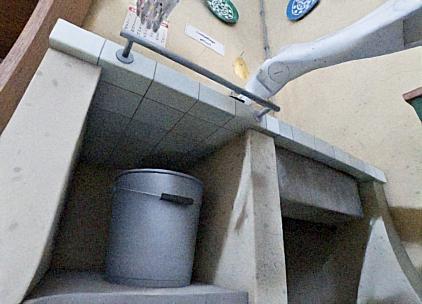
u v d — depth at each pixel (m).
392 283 0.741
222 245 0.534
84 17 1.032
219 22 1.654
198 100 0.480
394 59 0.998
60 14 0.688
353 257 0.846
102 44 0.397
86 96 0.369
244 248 0.468
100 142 0.677
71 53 0.377
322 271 0.934
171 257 0.452
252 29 1.888
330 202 0.697
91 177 0.827
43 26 0.588
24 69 0.546
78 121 0.349
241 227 0.493
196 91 0.482
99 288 0.343
